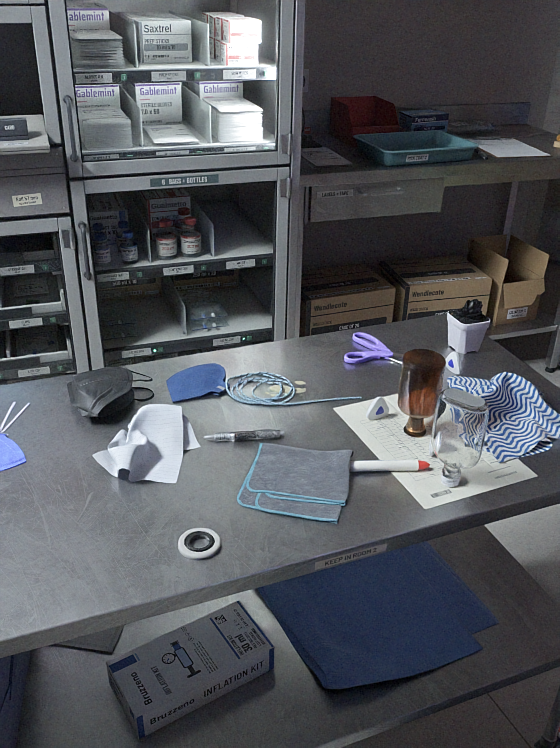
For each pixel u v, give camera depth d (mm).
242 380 1390
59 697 1287
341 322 2845
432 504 1085
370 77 2898
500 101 3129
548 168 2654
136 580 942
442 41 2920
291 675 1338
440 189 2567
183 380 1361
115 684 1263
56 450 1183
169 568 962
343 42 2798
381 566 1576
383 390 1369
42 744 1209
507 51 3029
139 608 913
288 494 1088
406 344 1533
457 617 1458
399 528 1039
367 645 1394
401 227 3273
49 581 937
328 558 999
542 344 3448
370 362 1462
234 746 1214
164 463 1151
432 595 1507
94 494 1090
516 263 3213
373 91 2929
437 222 3320
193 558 975
